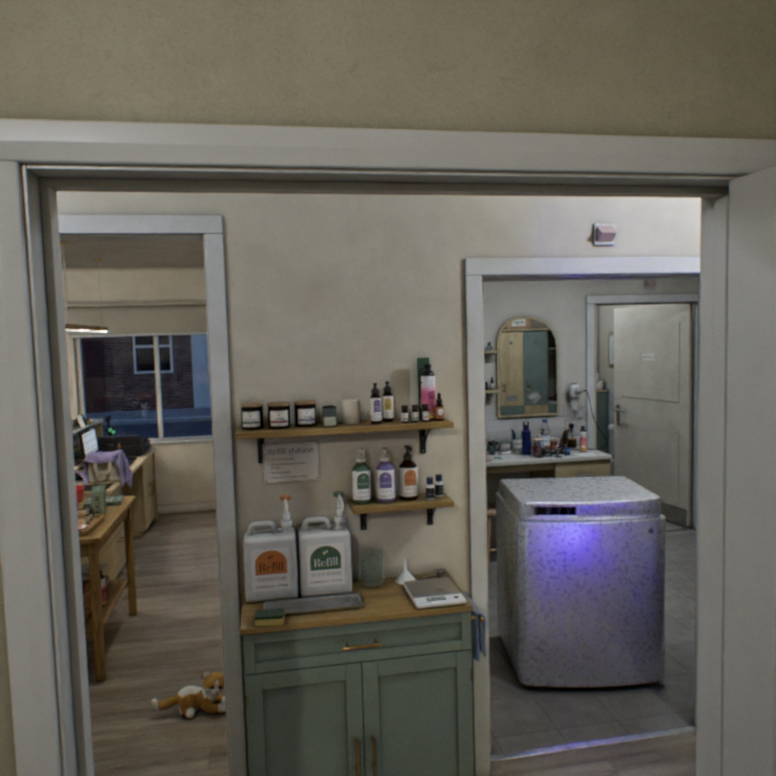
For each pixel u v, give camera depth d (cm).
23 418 81.9
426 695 227.0
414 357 252.1
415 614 222.8
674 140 94.5
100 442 605.1
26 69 80.3
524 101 91.6
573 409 542.9
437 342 253.2
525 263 255.8
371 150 87.0
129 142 81.6
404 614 222.1
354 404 239.2
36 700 84.3
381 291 248.0
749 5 96.6
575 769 271.4
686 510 593.5
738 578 98.9
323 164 86.3
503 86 90.9
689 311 578.5
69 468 89.4
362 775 224.0
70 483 89.6
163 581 497.8
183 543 590.2
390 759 226.3
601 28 92.8
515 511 337.6
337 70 86.8
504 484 366.9
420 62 88.7
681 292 562.7
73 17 80.8
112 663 372.4
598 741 289.0
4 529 82.2
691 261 268.3
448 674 227.9
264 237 239.1
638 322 638.9
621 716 307.7
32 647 83.8
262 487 245.2
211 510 702.1
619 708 314.2
